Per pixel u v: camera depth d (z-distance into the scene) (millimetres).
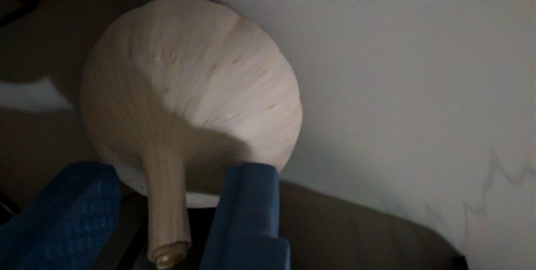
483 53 135
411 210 165
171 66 115
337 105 150
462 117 145
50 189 106
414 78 142
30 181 187
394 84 144
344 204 168
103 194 116
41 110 170
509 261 169
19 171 186
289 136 130
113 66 119
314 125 155
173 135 115
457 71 139
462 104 143
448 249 170
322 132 156
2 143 180
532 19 129
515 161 150
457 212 162
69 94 165
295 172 165
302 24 140
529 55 133
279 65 125
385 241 173
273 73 122
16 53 160
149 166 113
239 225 90
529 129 144
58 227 93
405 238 171
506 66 136
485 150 150
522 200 156
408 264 177
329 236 176
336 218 172
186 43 116
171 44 116
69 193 104
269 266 79
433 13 132
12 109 172
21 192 191
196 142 117
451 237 168
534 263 167
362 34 138
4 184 190
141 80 116
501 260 169
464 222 164
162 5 122
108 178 119
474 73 138
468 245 168
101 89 121
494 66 136
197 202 135
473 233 165
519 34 131
